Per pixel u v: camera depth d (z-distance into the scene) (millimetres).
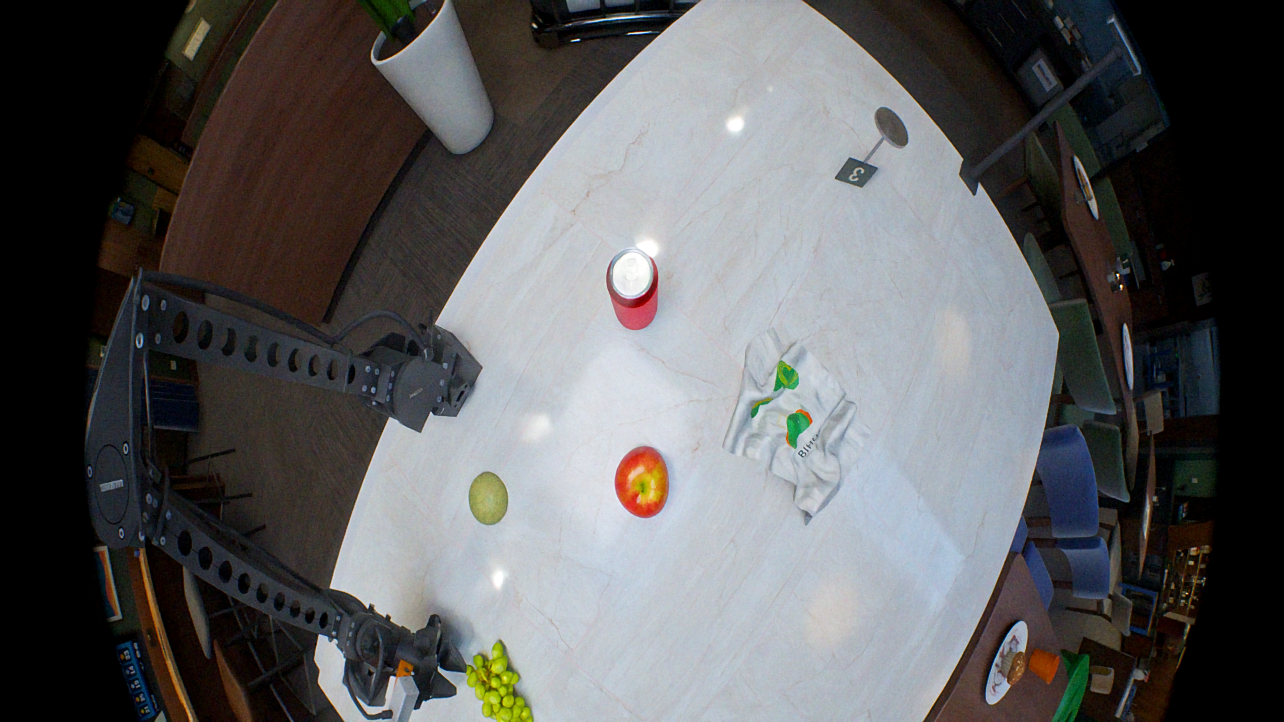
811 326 538
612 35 1309
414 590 526
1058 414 865
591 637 524
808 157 548
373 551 527
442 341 471
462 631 524
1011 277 543
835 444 512
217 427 1268
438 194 1297
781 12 561
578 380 536
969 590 523
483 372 537
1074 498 542
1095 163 517
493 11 1335
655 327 538
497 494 511
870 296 540
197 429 1176
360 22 591
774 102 551
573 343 538
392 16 619
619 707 520
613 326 538
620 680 522
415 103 922
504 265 542
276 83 422
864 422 534
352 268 1277
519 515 530
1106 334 547
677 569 528
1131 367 511
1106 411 504
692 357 537
